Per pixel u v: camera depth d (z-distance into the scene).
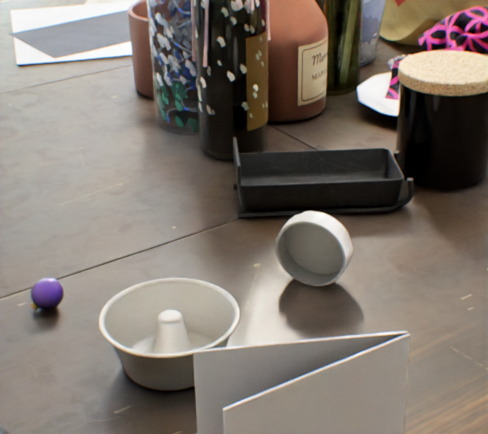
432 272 0.795
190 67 1.020
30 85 1.218
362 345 0.463
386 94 1.138
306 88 1.073
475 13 1.194
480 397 0.651
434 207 0.898
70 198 0.931
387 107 1.106
